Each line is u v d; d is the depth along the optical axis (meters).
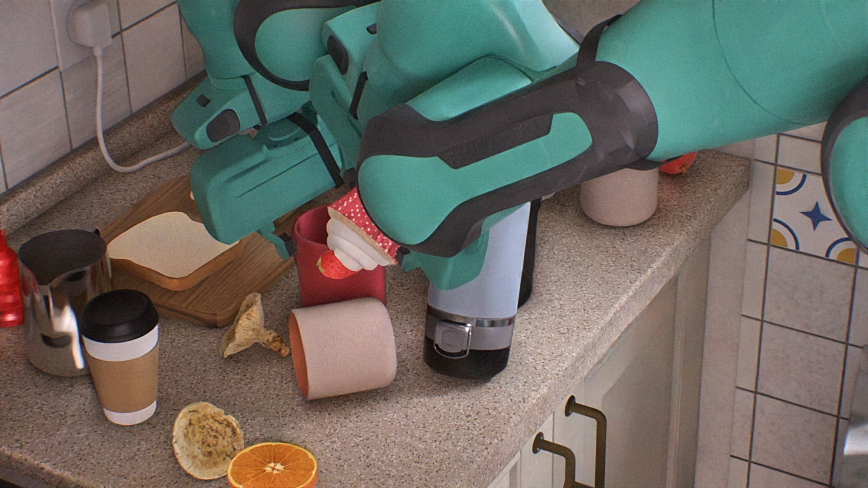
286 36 1.339
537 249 1.707
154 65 1.911
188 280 1.616
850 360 1.917
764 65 0.853
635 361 1.818
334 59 1.233
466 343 1.478
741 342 1.982
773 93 0.864
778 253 1.902
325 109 1.315
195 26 1.454
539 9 1.090
